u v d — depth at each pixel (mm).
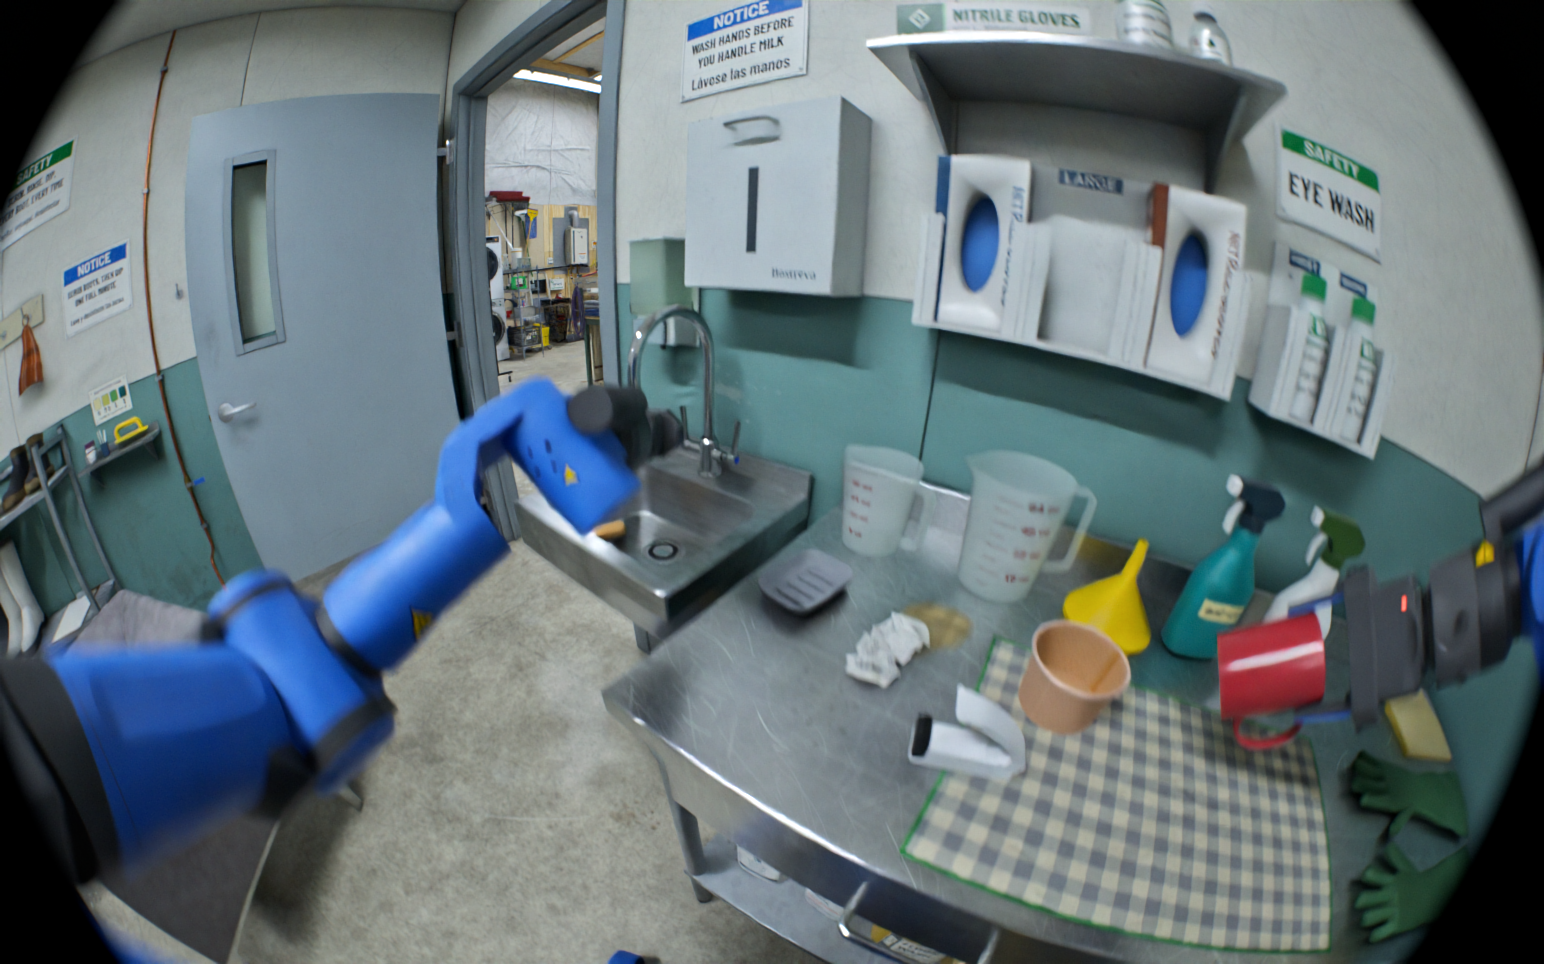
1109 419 562
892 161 609
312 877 563
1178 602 466
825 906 612
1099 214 467
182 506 885
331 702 173
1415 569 240
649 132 836
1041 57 325
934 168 579
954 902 247
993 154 522
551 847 890
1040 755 361
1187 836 239
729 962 678
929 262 566
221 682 112
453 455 276
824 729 410
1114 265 481
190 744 73
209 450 970
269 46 556
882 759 378
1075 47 280
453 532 263
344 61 864
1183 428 496
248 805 105
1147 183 409
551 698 1341
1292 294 329
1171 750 331
